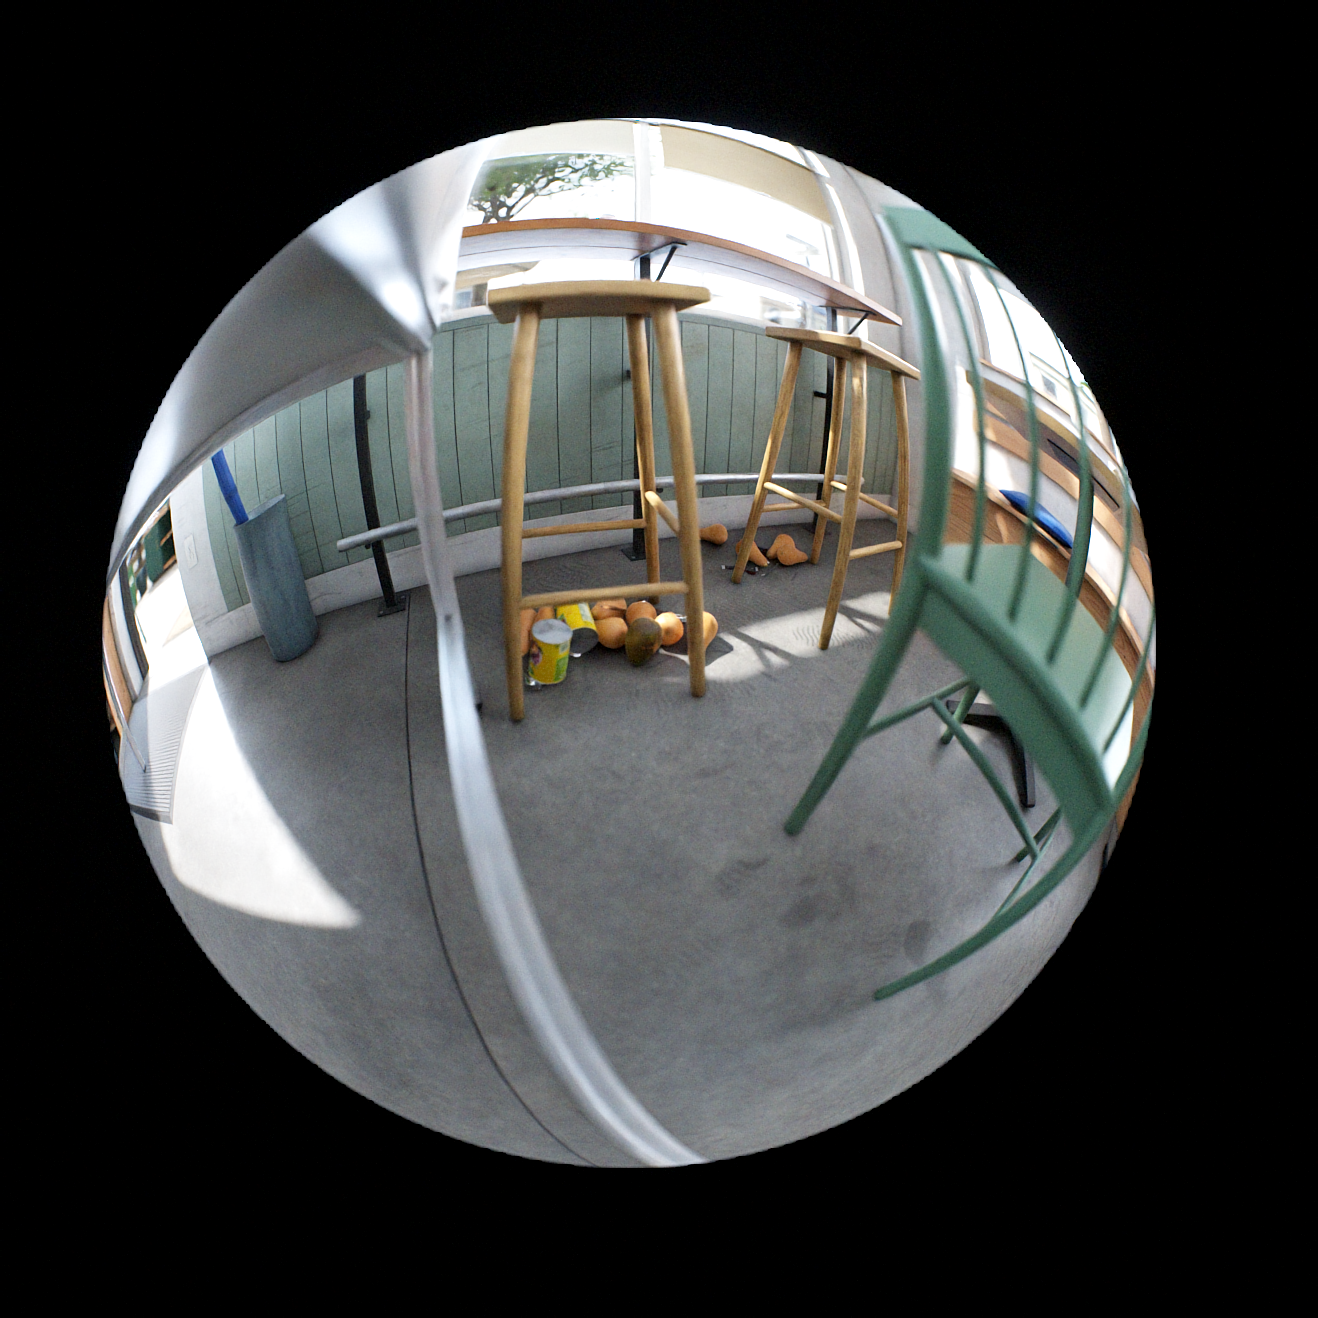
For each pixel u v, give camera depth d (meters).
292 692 0.810
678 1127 0.160
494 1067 0.258
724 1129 0.138
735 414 1.275
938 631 0.339
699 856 0.574
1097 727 0.127
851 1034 0.268
